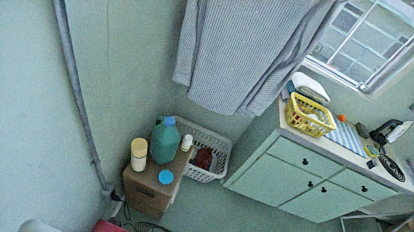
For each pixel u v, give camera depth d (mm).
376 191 930
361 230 1582
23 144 279
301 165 972
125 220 1101
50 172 376
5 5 175
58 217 473
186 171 1384
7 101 225
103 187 723
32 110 273
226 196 1448
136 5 426
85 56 345
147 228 1112
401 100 940
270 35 613
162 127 727
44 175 360
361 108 1060
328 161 893
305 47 579
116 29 400
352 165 825
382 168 874
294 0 510
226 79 774
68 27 254
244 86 758
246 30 632
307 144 828
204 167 1416
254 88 762
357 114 1096
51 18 237
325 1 482
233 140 1617
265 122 1074
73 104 371
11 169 271
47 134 328
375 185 901
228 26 617
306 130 824
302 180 1056
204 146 1645
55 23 247
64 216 505
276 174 1087
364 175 891
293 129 835
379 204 1613
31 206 349
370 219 1716
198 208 1313
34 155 313
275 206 1393
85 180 560
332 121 818
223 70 745
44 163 347
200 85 805
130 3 400
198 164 1417
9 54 203
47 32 242
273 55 632
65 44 266
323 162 908
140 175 794
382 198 953
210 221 1270
